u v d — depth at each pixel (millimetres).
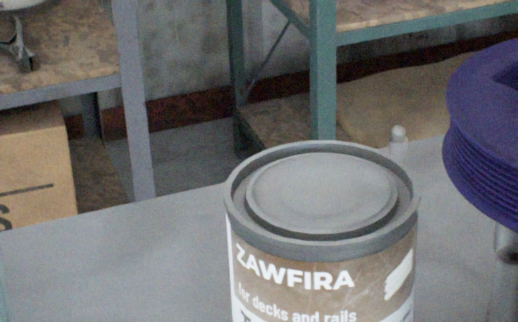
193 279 571
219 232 610
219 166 2323
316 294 436
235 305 475
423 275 566
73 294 563
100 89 1622
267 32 2510
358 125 2039
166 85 2485
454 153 431
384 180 465
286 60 2571
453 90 443
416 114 2061
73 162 2124
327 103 1778
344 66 2627
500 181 400
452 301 546
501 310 475
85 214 632
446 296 550
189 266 582
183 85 2501
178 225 618
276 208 452
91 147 2175
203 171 2307
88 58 1647
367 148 488
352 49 2654
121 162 2355
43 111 1719
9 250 602
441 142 691
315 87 1764
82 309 552
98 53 1663
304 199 456
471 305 543
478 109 428
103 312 549
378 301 445
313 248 423
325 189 462
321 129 1799
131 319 543
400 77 2204
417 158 674
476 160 409
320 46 1718
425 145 689
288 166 482
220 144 2410
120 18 1573
